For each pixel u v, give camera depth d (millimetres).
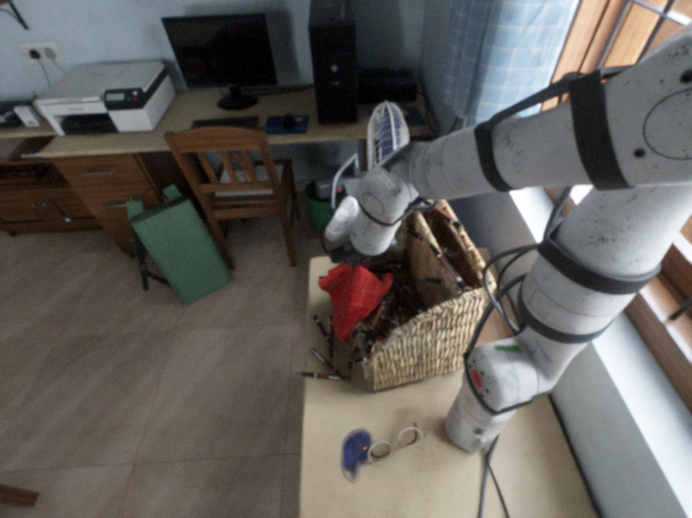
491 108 730
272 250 2147
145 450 1436
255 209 1771
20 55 1806
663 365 612
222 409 1533
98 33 1750
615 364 628
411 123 1594
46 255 2187
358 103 1758
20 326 1850
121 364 1688
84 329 1824
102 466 1403
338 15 1393
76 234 2303
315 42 1355
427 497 675
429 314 618
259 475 1363
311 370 850
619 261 311
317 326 929
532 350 510
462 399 619
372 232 558
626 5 673
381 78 1716
